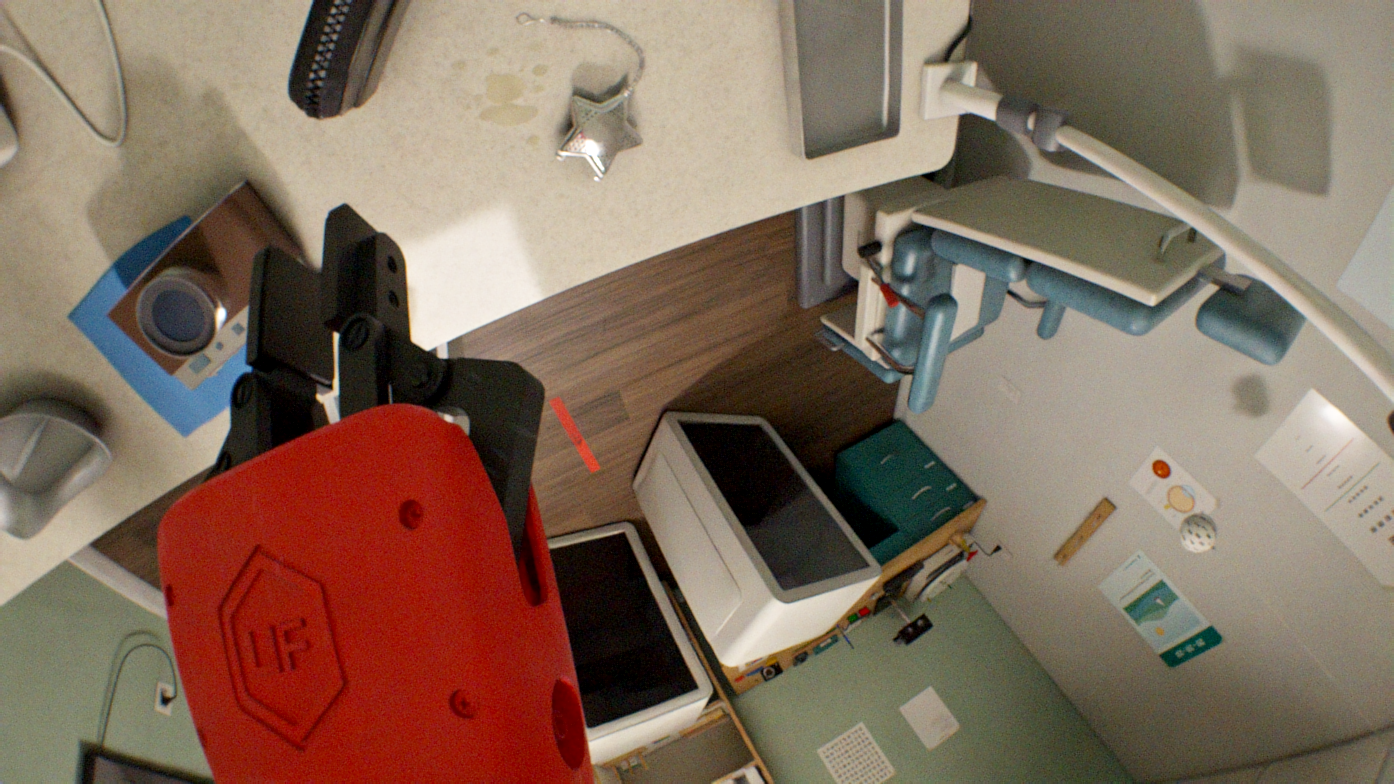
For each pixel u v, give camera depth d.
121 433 0.252
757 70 0.370
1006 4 1.120
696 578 1.616
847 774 2.108
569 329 1.457
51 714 0.506
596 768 1.952
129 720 0.758
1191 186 0.928
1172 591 1.403
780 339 1.940
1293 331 0.567
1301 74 0.561
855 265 1.598
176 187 0.201
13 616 0.504
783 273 1.728
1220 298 0.660
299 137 0.237
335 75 0.139
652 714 1.553
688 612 2.788
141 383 0.247
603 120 0.325
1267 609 1.040
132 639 0.911
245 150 0.219
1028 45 1.140
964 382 2.140
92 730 0.614
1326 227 0.654
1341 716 0.786
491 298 0.391
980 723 2.181
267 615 0.072
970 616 2.584
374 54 0.172
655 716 1.550
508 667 0.079
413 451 0.081
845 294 1.953
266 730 0.065
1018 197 1.106
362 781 0.064
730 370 1.917
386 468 0.079
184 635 0.070
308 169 0.253
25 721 0.418
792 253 1.688
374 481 0.079
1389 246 0.531
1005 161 1.439
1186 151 0.898
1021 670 2.327
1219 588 1.208
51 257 0.158
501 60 0.278
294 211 0.263
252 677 0.068
